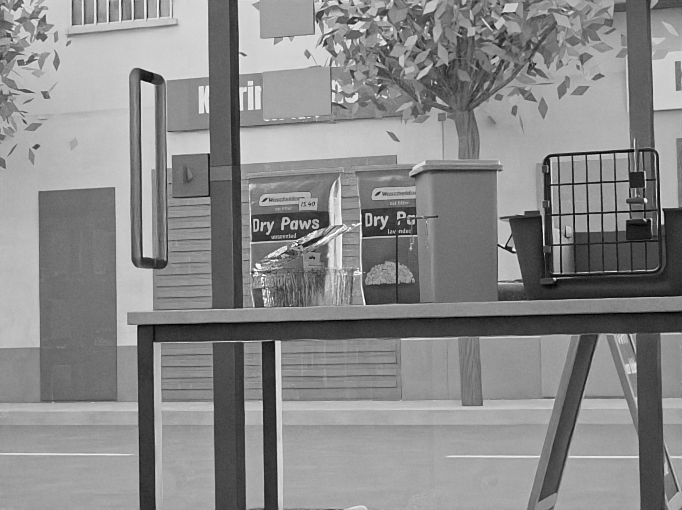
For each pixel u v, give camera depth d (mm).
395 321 2601
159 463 2743
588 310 2481
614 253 3006
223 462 3444
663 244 2977
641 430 3153
